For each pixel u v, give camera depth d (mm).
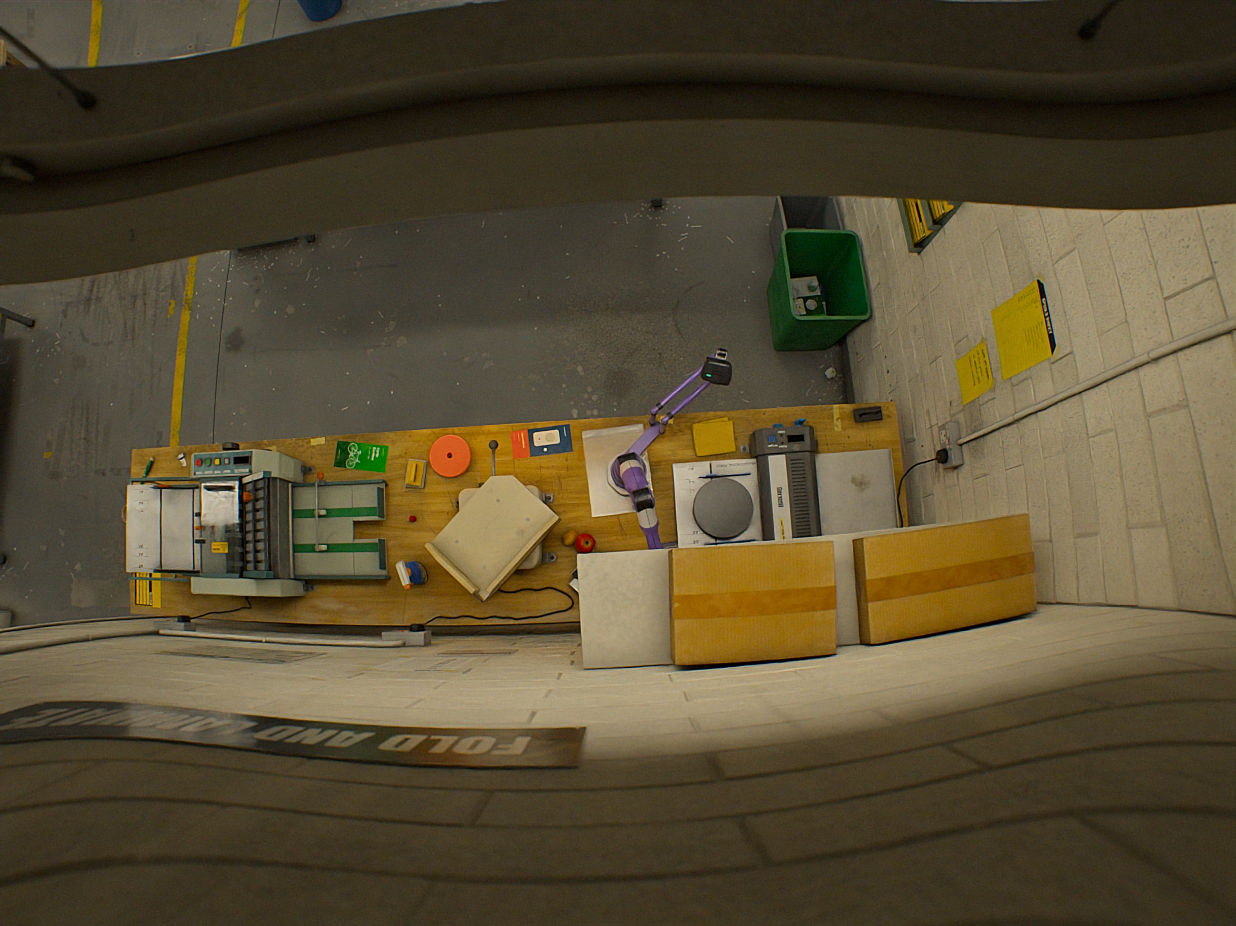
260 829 457
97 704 872
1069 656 895
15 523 3348
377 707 1051
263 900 346
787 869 382
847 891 337
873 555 1443
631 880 397
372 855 428
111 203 592
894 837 404
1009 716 648
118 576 3279
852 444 2471
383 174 609
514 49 551
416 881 387
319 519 2371
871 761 596
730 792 567
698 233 3547
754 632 1368
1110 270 1288
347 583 2420
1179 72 550
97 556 3302
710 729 834
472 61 550
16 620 3241
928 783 503
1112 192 621
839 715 827
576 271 3522
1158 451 1182
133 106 559
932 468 2398
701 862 413
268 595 2151
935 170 615
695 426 2478
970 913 296
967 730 632
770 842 435
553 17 558
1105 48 546
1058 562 1560
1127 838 357
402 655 1852
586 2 561
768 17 554
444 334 3478
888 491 2374
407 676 1426
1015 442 1789
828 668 1209
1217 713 566
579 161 613
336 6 3899
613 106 589
